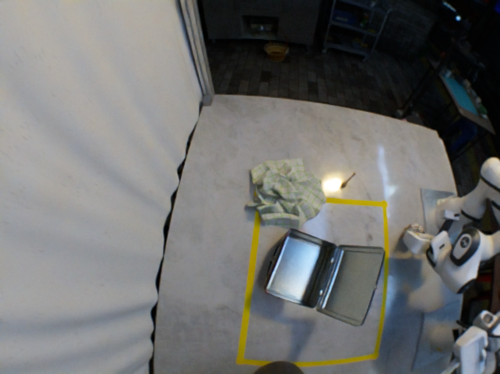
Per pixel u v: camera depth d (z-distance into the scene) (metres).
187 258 0.623
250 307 0.561
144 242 0.515
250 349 0.500
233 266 0.615
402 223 0.655
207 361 0.477
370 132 0.823
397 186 0.717
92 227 0.311
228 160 0.766
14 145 0.132
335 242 0.640
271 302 0.567
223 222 0.673
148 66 0.425
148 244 0.537
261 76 2.093
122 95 0.372
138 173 0.477
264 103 0.882
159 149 0.593
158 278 1.003
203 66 0.714
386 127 0.839
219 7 1.820
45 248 0.193
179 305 0.557
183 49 0.608
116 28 0.268
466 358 0.114
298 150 0.782
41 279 0.170
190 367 0.462
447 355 0.369
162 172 0.603
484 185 0.380
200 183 0.730
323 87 2.029
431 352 0.393
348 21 1.846
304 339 0.510
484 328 0.140
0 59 0.064
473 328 0.152
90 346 0.229
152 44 0.421
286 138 0.804
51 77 0.167
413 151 0.787
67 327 0.191
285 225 0.662
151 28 0.389
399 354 0.439
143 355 0.413
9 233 0.122
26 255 0.150
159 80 0.503
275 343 0.508
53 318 0.160
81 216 0.280
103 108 0.315
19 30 0.071
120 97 0.360
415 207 0.678
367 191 0.711
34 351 0.087
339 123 0.839
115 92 0.336
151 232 0.564
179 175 1.160
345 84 2.069
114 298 0.352
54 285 0.195
